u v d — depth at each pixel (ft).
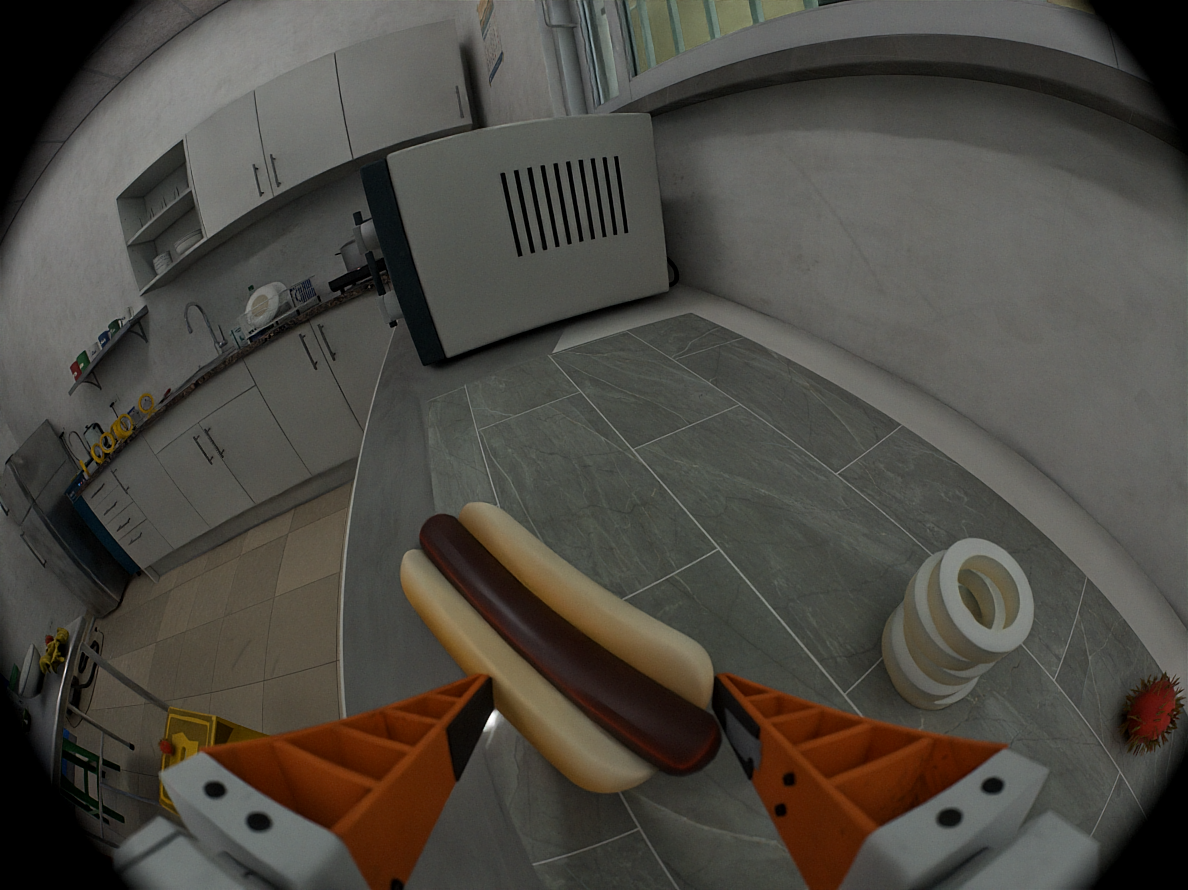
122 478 2.528
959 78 0.290
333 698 2.511
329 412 4.393
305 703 2.411
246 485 4.119
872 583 0.476
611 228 1.316
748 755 0.222
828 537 0.563
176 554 3.815
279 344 3.564
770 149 0.957
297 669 2.714
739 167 1.124
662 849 0.255
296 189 3.271
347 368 4.239
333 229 4.368
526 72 2.210
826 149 0.777
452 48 2.901
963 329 0.665
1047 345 0.438
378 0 2.117
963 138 0.395
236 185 2.526
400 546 0.683
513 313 1.348
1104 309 0.252
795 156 0.890
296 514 4.799
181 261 2.569
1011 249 0.439
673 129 1.301
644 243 1.406
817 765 0.171
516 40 2.031
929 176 0.546
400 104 3.156
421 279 1.126
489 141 0.949
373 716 0.205
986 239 0.492
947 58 0.246
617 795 0.319
